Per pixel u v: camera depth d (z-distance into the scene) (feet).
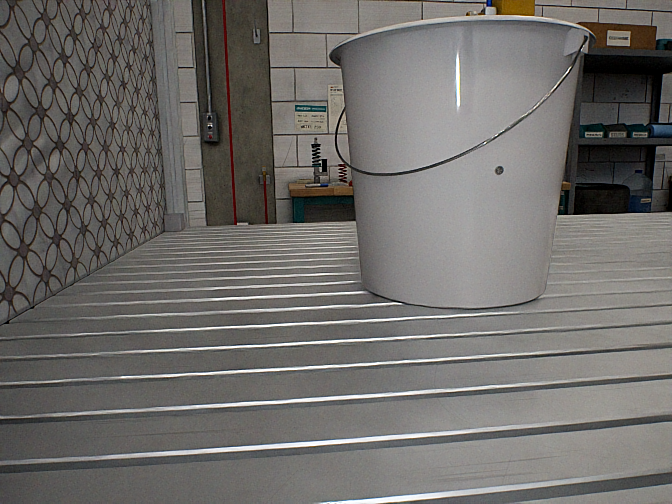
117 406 0.952
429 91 1.368
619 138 8.582
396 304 1.614
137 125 2.845
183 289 1.842
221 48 9.170
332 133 9.741
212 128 9.248
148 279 1.994
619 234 2.908
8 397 0.990
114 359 1.183
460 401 0.952
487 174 1.403
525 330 1.341
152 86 3.180
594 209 9.010
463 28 1.296
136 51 2.859
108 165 2.372
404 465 0.755
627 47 8.630
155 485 0.715
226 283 1.908
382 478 0.725
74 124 2.005
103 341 1.304
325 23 9.302
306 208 9.968
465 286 1.505
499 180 1.412
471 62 1.317
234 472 0.745
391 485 0.709
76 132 2.022
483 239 1.460
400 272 1.578
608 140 8.562
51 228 1.785
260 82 9.384
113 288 1.859
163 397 0.988
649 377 1.050
